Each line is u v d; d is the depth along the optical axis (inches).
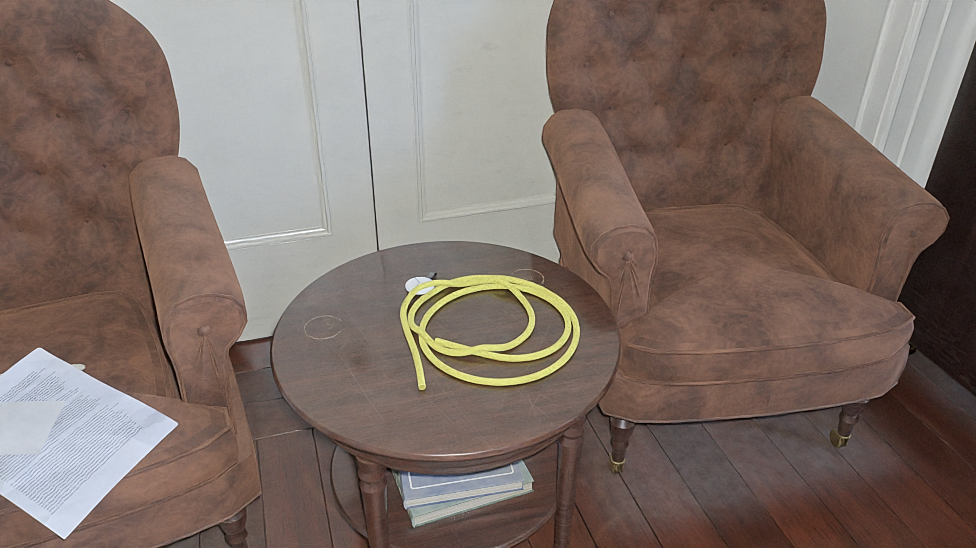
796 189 68.76
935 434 70.25
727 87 69.80
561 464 51.64
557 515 54.53
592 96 67.52
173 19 62.86
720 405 58.76
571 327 51.72
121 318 57.12
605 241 54.15
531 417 44.81
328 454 67.48
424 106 72.81
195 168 60.62
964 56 67.82
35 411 48.35
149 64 57.15
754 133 71.25
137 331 56.31
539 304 53.80
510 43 72.09
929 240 58.49
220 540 60.24
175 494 48.21
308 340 50.38
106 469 45.83
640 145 70.87
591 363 48.74
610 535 60.86
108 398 49.43
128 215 59.81
